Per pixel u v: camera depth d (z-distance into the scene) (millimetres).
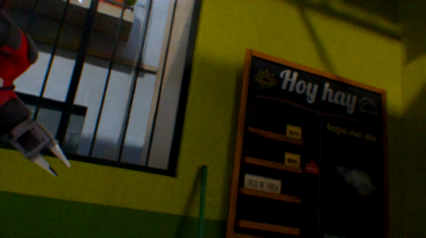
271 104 1746
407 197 1922
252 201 1589
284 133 1734
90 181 1391
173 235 1455
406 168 1968
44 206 1314
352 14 2129
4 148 1360
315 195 1714
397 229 1876
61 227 1318
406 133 2019
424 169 1864
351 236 1733
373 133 1937
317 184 1733
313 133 1767
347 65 2020
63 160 897
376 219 1810
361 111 1943
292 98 1800
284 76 1814
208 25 1751
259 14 1880
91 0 1623
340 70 1993
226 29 1784
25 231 1274
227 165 1614
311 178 1729
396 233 1867
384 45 2165
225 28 1783
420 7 2126
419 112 1969
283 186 1663
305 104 1820
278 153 1695
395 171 1964
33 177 1324
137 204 1433
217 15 1784
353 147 1865
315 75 1887
